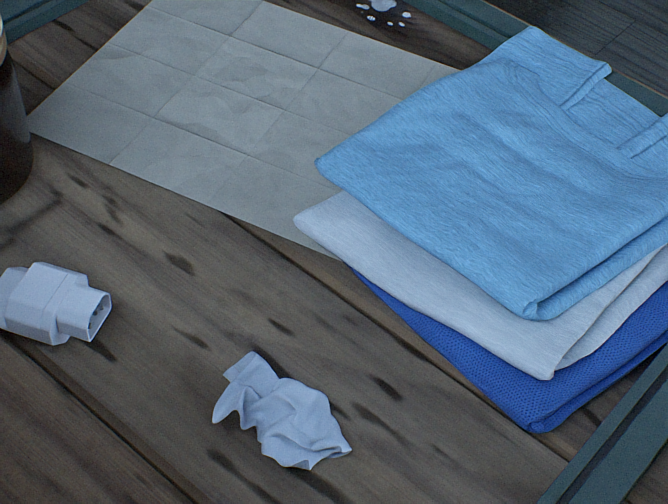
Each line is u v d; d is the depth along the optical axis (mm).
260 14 807
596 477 546
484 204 640
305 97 746
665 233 636
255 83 752
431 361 610
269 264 643
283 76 759
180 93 740
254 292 627
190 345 599
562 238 623
